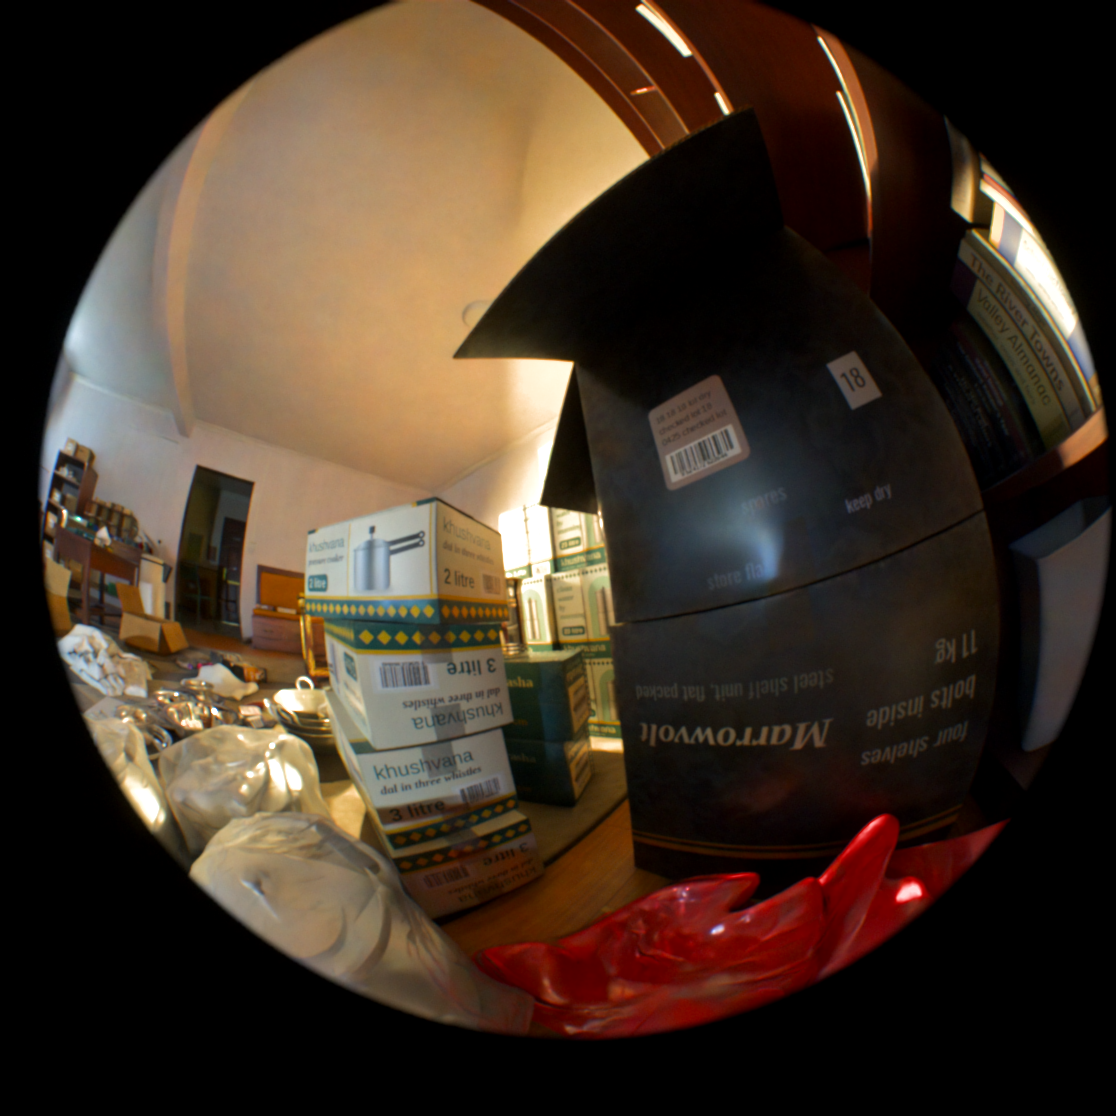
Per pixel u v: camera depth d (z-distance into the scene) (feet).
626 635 1.128
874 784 0.257
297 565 9.573
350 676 0.880
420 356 7.987
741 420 0.903
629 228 0.642
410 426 11.188
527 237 5.048
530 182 3.624
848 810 0.269
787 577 0.728
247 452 8.032
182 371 2.892
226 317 3.083
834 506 0.645
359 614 1.103
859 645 0.499
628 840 0.966
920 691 0.288
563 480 1.734
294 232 2.511
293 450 10.198
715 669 0.831
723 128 0.226
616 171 3.453
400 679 0.890
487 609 1.407
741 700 0.730
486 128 2.124
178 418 3.786
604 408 1.397
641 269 0.906
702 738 0.783
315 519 10.962
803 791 0.432
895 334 0.443
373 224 3.491
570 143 2.746
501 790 0.938
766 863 0.340
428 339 7.451
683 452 1.063
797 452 0.749
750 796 0.559
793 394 0.762
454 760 0.872
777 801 0.478
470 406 10.852
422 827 0.584
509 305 0.841
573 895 0.518
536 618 3.561
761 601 0.773
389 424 10.723
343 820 0.719
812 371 0.705
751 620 0.783
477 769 0.921
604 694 2.939
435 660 1.039
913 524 0.439
